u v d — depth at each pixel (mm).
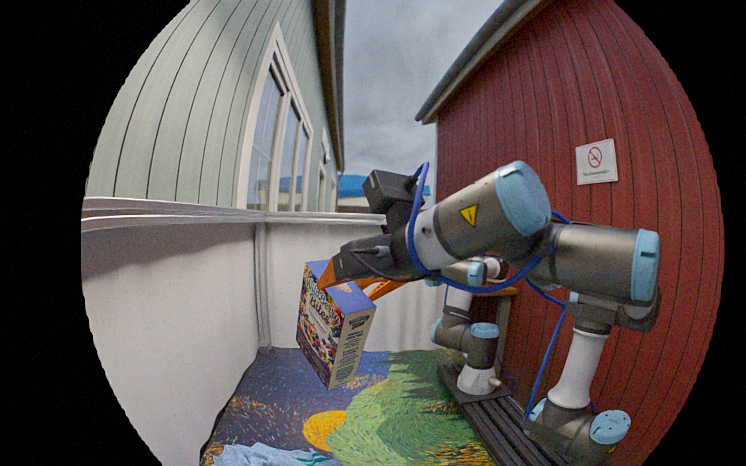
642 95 701
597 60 931
